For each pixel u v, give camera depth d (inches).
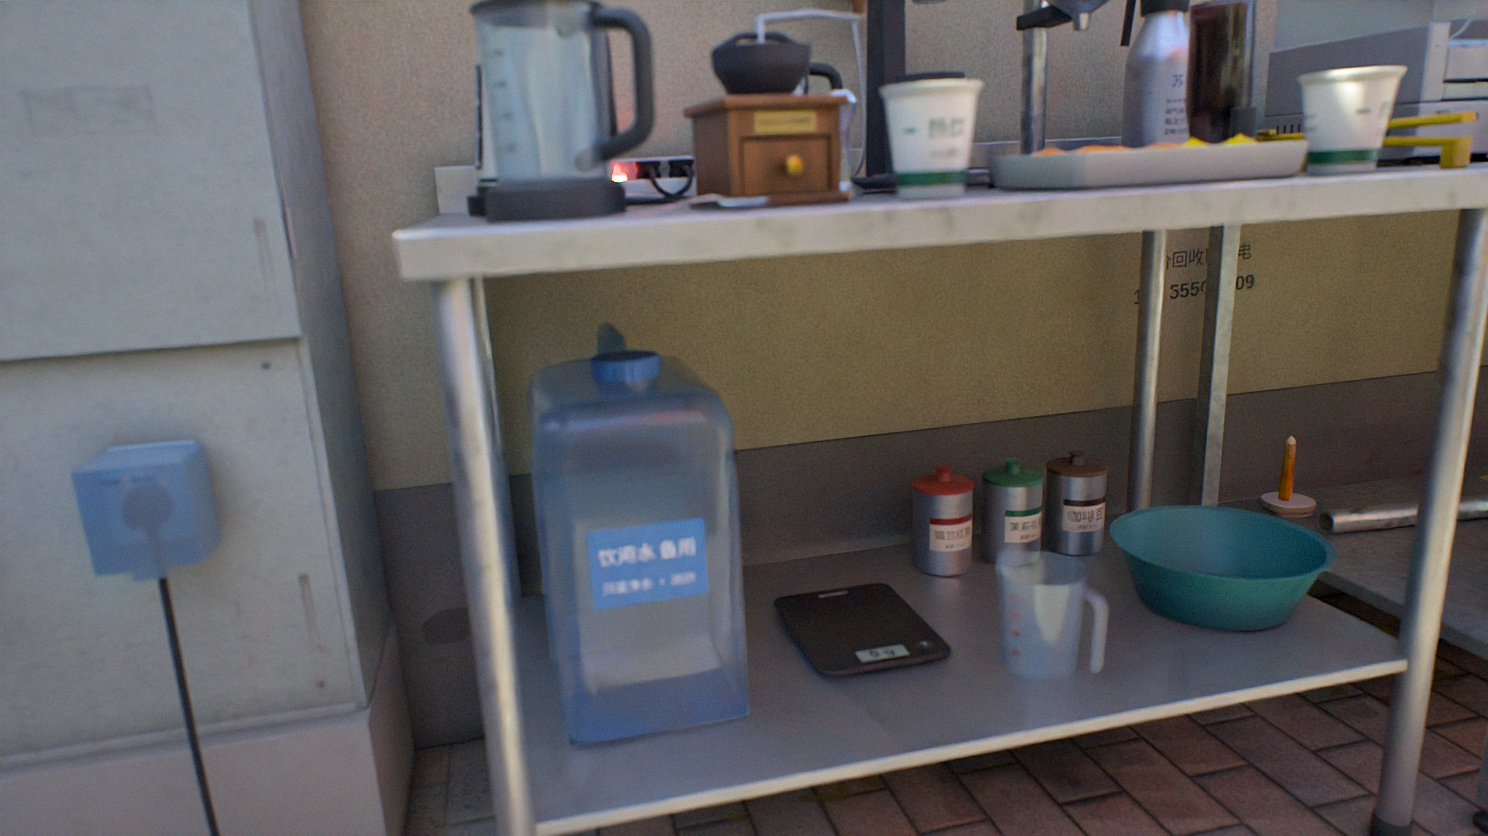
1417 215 65.50
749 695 43.16
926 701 41.94
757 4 52.19
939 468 54.52
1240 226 59.11
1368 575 52.93
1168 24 51.03
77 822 41.38
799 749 38.91
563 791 36.99
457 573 55.63
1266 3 59.18
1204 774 51.64
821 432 59.03
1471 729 54.39
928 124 32.38
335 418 44.25
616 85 51.49
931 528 54.12
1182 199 33.43
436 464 54.02
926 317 58.85
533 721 41.95
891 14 47.52
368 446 52.93
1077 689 42.28
